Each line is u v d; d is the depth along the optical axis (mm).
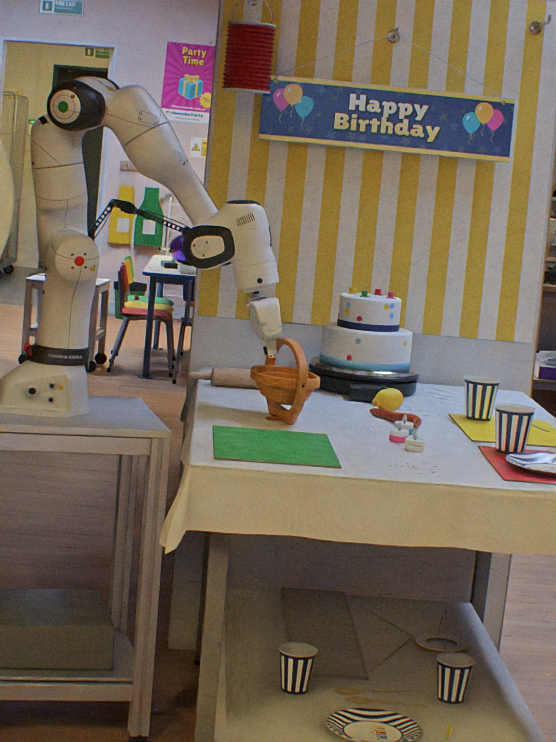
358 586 3728
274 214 3589
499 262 3622
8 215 971
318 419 2987
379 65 3546
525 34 3545
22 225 14516
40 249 3102
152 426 3037
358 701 2876
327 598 3552
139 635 3056
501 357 3656
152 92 10885
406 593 3734
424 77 3553
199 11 10811
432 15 3532
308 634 3263
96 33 10810
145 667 3078
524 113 3572
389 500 2467
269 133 3529
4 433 2921
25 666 3070
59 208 3028
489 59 3551
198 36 10837
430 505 2472
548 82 3563
